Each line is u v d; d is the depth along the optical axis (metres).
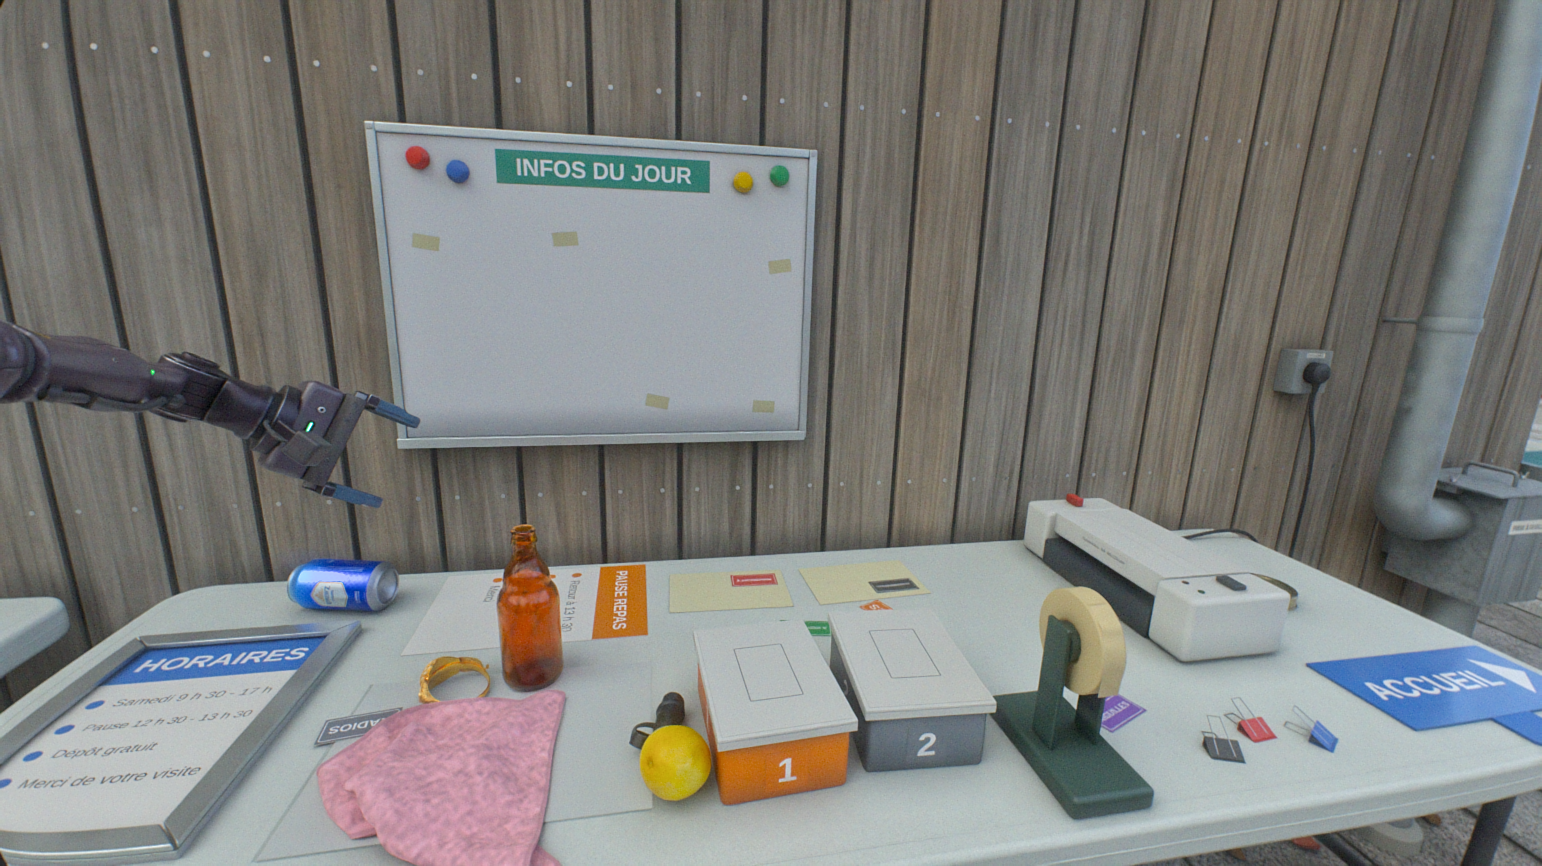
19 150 0.778
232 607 0.857
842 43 0.940
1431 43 1.132
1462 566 1.244
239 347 0.876
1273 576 1.049
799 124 0.954
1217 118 1.085
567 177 0.897
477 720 0.644
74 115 0.782
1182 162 1.091
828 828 0.544
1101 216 1.085
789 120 0.950
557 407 0.969
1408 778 0.622
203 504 0.913
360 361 0.910
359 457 0.940
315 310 0.884
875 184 0.998
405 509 0.971
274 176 0.838
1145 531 0.985
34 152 0.782
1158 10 1.021
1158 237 1.115
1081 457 1.195
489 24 0.848
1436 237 1.232
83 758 0.583
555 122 0.889
